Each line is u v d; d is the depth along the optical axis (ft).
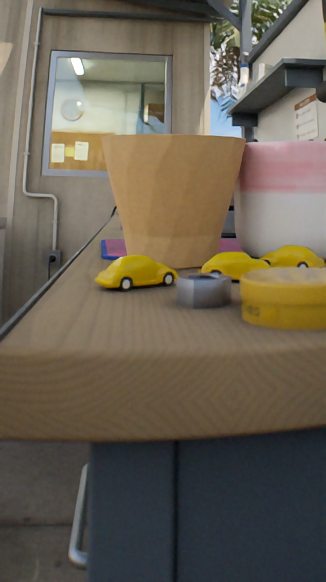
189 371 0.585
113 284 0.991
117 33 10.013
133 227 1.429
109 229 3.259
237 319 0.762
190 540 0.578
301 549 0.591
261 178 1.549
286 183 1.500
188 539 0.579
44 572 3.033
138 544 0.559
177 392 0.575
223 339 0.643
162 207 1.376
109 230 3.148
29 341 0.599
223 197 1.458
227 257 1.157
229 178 1.469
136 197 1.403
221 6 7.734
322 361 0.610
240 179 1.637
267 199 1.518
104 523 0.562
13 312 8.169
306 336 0.645
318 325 0.682
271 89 5.501
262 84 5.273
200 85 9.937
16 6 9.875
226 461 0.619
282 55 5.939
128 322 0.735
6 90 9.345
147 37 10.079
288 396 0.590
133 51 9.948
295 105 5.360
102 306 0.847
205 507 0.595
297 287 0.699
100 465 0.586
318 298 0.691
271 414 0.580
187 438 0.562
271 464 0.625
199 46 10.185
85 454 4.835
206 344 0.619
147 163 1.378
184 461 0.612
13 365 0.557
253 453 0.627
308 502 0.613
